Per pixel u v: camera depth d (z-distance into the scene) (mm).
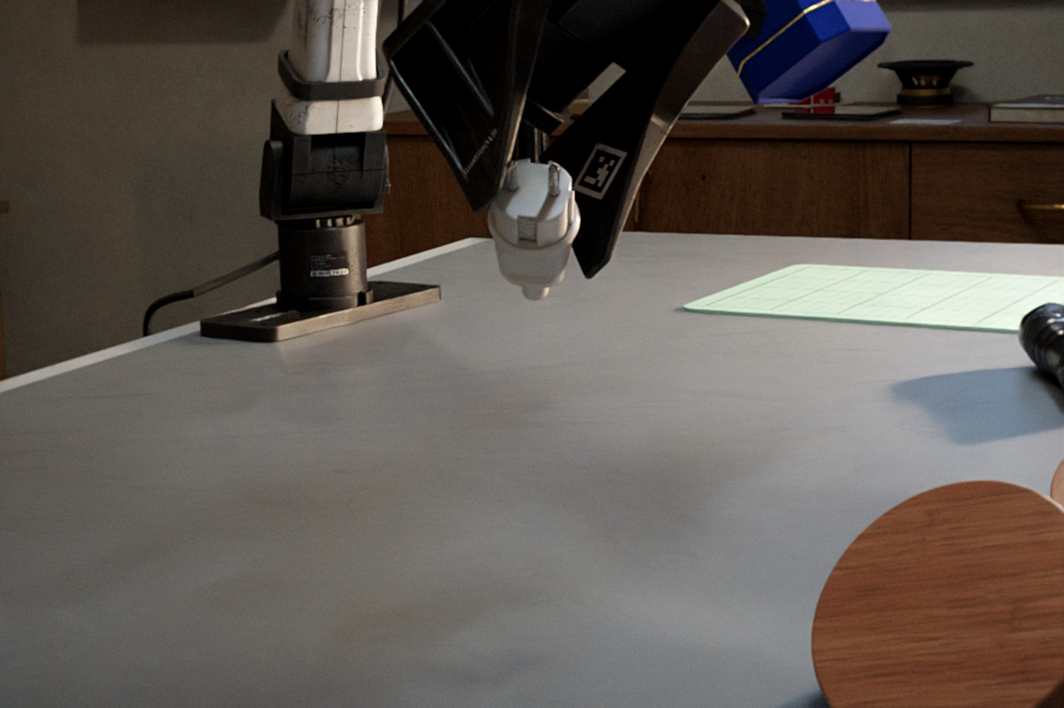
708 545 932
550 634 818
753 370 1308
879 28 997
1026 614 677
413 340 1441
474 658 793
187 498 1039
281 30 3886
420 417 1204
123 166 4087
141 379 1335
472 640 813
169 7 3978
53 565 931
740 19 834
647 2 832
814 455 1088
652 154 827
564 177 792
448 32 808
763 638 806
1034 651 668
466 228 3326
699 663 780
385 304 1545
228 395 1279
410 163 3347
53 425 1211
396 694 757
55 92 4122
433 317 1529
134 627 841
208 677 781
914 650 692
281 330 1452
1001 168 2959
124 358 1407
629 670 775
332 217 1516
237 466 1101
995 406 1189
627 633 816
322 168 1473
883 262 1724
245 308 1610
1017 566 689
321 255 1505
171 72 4002
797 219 3097
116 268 4138
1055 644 665
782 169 3092
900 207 3029
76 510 1022
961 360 1319
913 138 2991
